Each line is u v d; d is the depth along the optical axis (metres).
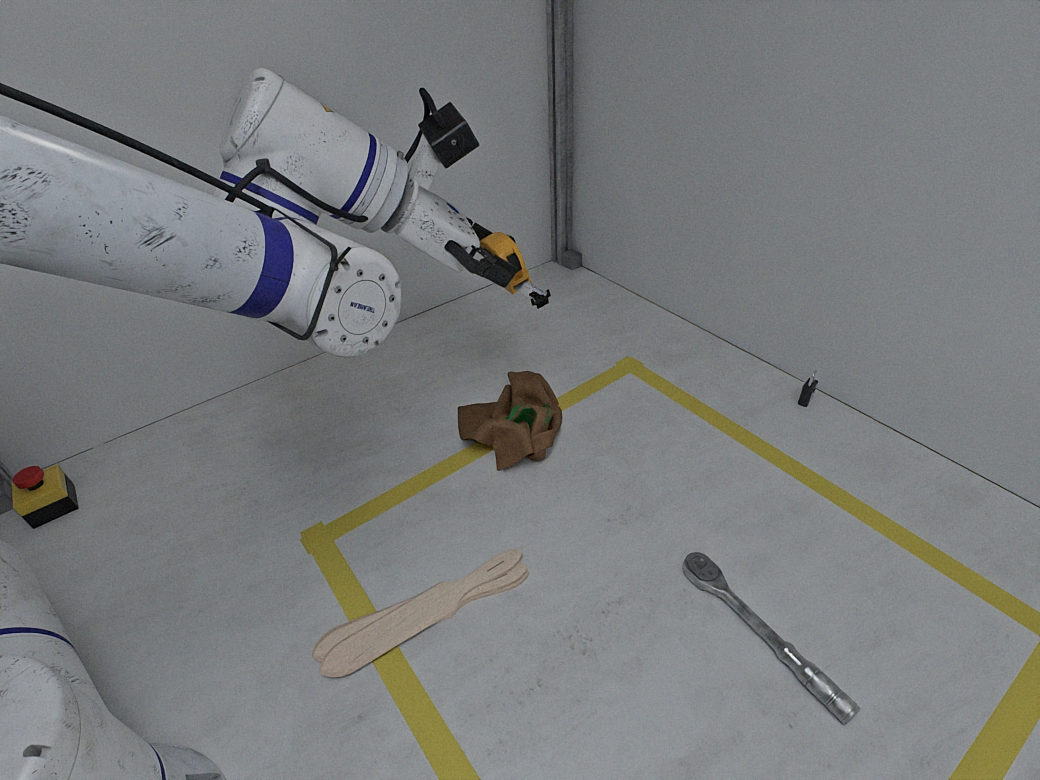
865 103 0.807
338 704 0.683
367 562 0.834
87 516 0.925
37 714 0.410
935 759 0.606
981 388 0.845
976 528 0.825
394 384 1.151
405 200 0.657
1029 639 0.698
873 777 0.597
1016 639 0.699
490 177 1.283
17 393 0.933
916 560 0.791
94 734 0.446
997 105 0.691
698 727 0.645
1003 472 0.869
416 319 1.334
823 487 0.898
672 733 0.641
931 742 0.619
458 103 1.149
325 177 0.579
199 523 0.904
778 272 1.039
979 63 0.687
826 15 0.798
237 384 1.164
